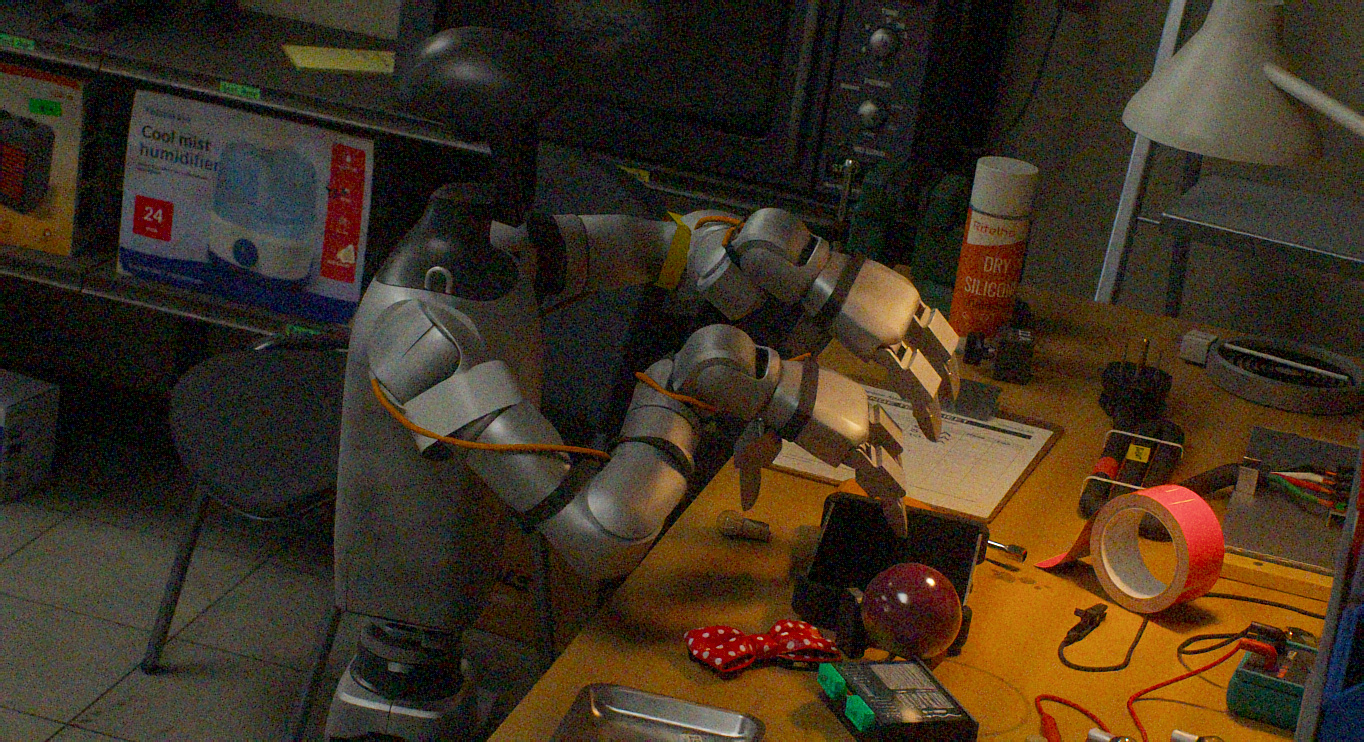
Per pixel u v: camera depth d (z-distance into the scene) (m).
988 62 4.414
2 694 4.049
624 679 2.227
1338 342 4.384
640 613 2.349
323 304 4.349
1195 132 2.267
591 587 4.386
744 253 2.374
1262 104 2.270
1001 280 3.087
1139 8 4.331
